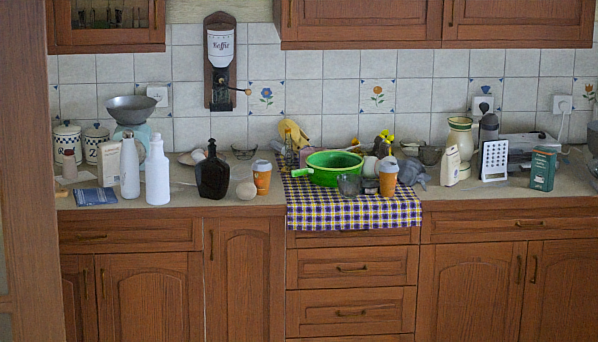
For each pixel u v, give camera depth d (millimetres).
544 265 4466
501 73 4788
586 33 4414
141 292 4310
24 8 2478
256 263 4320
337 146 4819
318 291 4384
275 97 4718
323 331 4445
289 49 4314
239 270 4322
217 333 4399
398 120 4809
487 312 4499
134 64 4608
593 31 4415
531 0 4348
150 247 4249
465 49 4735
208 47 4518
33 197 2626
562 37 4409
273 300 4377
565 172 4595
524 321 4529
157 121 4698
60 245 4209
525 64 4786
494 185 4420
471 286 4452
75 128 4559
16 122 2561
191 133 4731
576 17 4399
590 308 4546
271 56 4658
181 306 4348
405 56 4718
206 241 4265
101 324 4334
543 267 4468
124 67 4607
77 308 4313
